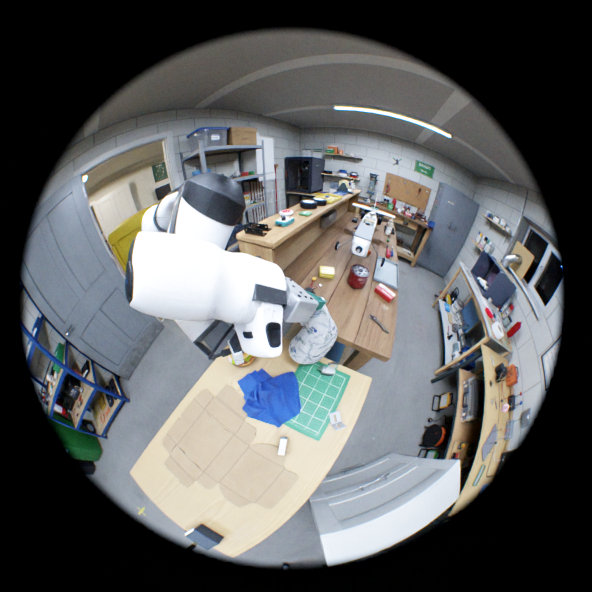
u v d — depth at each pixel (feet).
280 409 1.583
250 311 0.532
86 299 1.713
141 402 2.875
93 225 1.429
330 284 2.437
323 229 3.682
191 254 0.360
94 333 2.032
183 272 0.339
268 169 5.792
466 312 4.010
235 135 3.205
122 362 3.089
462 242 5.194
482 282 2.708
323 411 1.574
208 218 0.500
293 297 0.705
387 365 4.198
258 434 1.374
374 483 1.186
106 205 3.738
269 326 0.563
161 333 4.880
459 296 5.232
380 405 3.360
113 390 2.421
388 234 3.989
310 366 1.998
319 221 3.228
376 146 5.488
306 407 1.620
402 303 5.980
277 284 0.589
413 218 6.201
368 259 2.978
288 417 1.530
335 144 6.623
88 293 1.771
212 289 0.406
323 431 1.395
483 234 3.220
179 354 4.389
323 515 0.631
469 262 4.598
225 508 0.499
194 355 4.433
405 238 8.657
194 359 4.336
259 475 0.974
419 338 4.739
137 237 0.266
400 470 1.234
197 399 1.586
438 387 3.285
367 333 1.829
